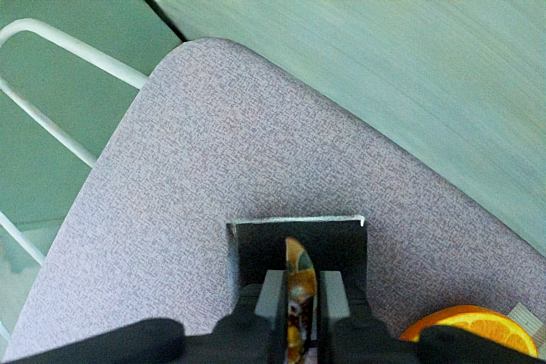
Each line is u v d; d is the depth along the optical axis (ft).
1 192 1.501
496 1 0.369
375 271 0.532
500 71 0.496
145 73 2.070
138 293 0.567
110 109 1.977
